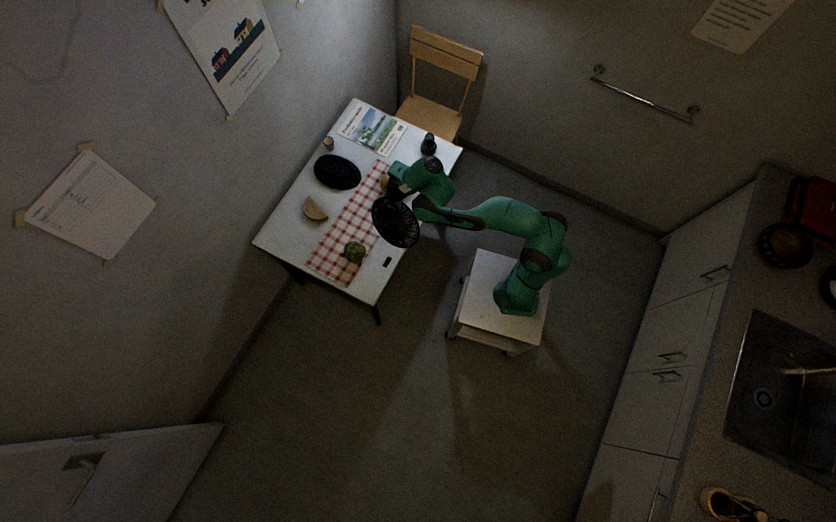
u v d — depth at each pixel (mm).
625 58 1797
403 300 2538
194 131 1267
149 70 1039
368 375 2389
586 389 2432
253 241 1838
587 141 2316
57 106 883
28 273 993
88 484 1371
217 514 2135
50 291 1069
